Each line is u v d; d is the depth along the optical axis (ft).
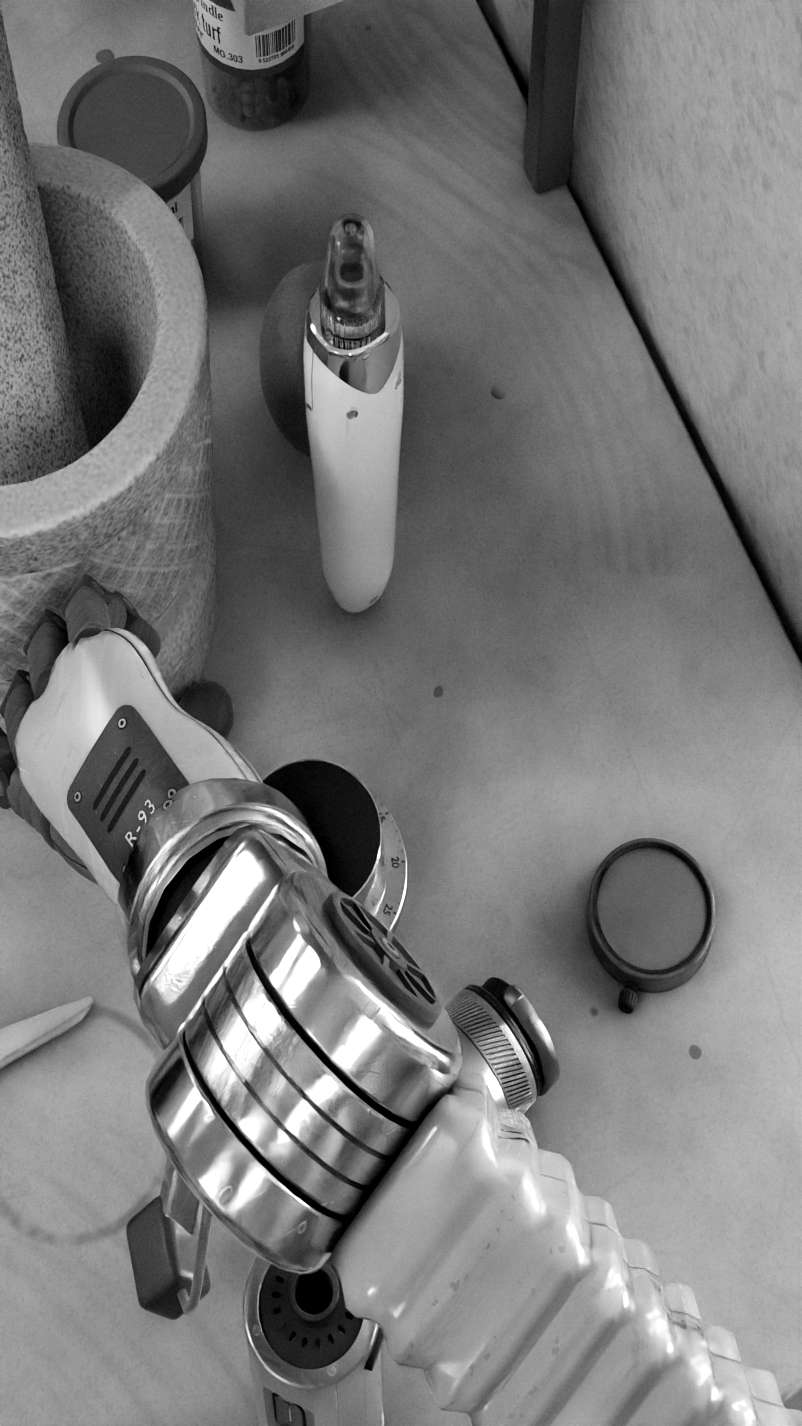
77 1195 2.630
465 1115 1.932
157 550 2.619
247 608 2.989
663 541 3.037
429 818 2.850
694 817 2.851
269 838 2.058
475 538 3.038
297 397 2.952
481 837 2.838
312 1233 1.928
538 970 2.757
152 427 2.504
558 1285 1.921
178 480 2.585
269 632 2.972
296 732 2.905
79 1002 2.715
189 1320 2.565
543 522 3.050
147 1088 1.974
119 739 2.252
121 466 2.482
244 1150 1.896
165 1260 2.174
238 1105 1.898
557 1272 1.915
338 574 2.878
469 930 2.781
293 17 2.805
